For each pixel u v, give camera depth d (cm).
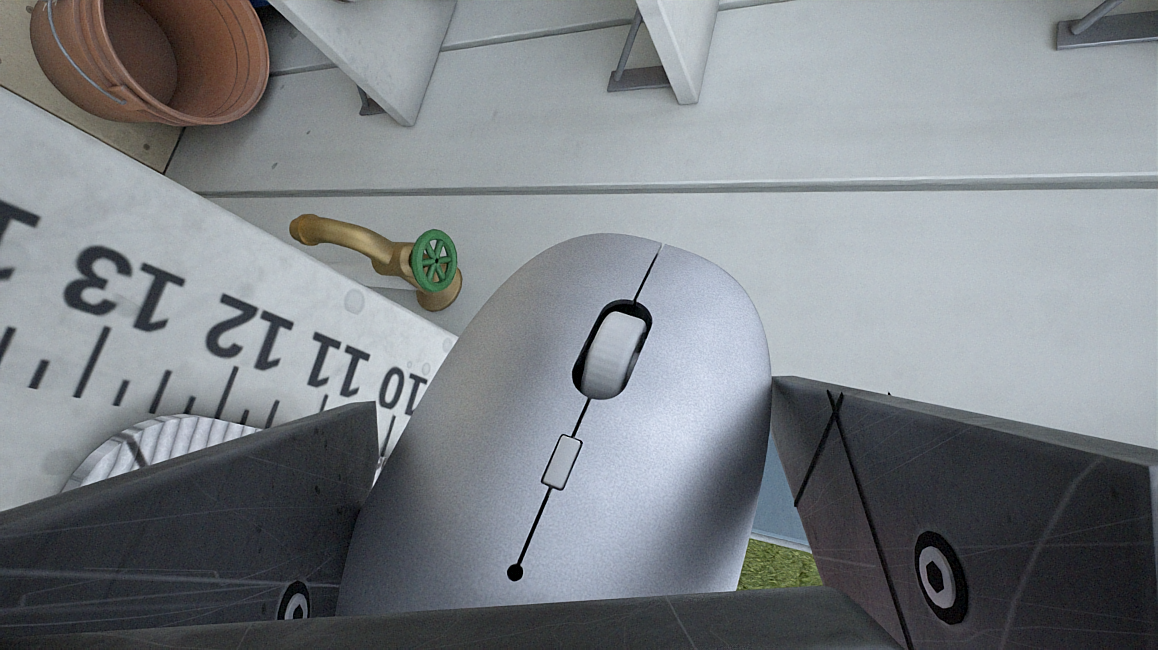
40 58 79.0
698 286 10.9
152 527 5.1
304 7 59.0
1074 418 38.2
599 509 8.5
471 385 9.8
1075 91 44.5
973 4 49.8
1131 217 40.5
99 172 10.5
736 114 55.7
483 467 8.9
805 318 47.1
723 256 51.6
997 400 40.2
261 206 81.3
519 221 62.1
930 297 43.9
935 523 5.9
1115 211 41.0
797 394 9.4
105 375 10.9
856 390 8.1
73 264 10.3
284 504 7.3
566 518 8.4
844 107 51.5
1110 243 40.5
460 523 8.5
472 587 8.1
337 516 8.8
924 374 42.4
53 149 9.9
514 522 8.4
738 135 54.9
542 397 9.4
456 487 8.8
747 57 57.2
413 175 70.9
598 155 60.7
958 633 5.6
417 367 18.0
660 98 59.8
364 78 66.3
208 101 89.6
